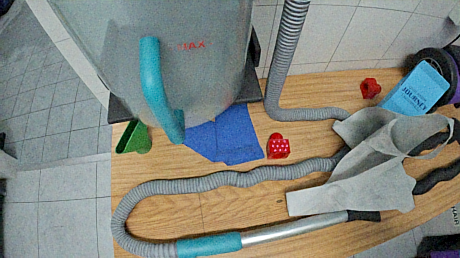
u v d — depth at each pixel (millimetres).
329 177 525
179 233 466
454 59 458
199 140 555
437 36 556
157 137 560
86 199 1008
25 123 1176
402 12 466
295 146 558
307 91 628
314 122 587
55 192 1010
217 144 548
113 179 510
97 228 953
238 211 490
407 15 475
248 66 357
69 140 1139
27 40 1522
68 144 1129
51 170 1059
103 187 1040
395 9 457
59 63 1385
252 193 508
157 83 148
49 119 1193
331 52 590
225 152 529
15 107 1227
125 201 459
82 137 1150
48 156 1092
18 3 1853
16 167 1045
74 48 415
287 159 543
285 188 514
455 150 558
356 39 551
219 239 429
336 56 608
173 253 415
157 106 159
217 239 429
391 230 466
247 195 506
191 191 483
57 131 1160
